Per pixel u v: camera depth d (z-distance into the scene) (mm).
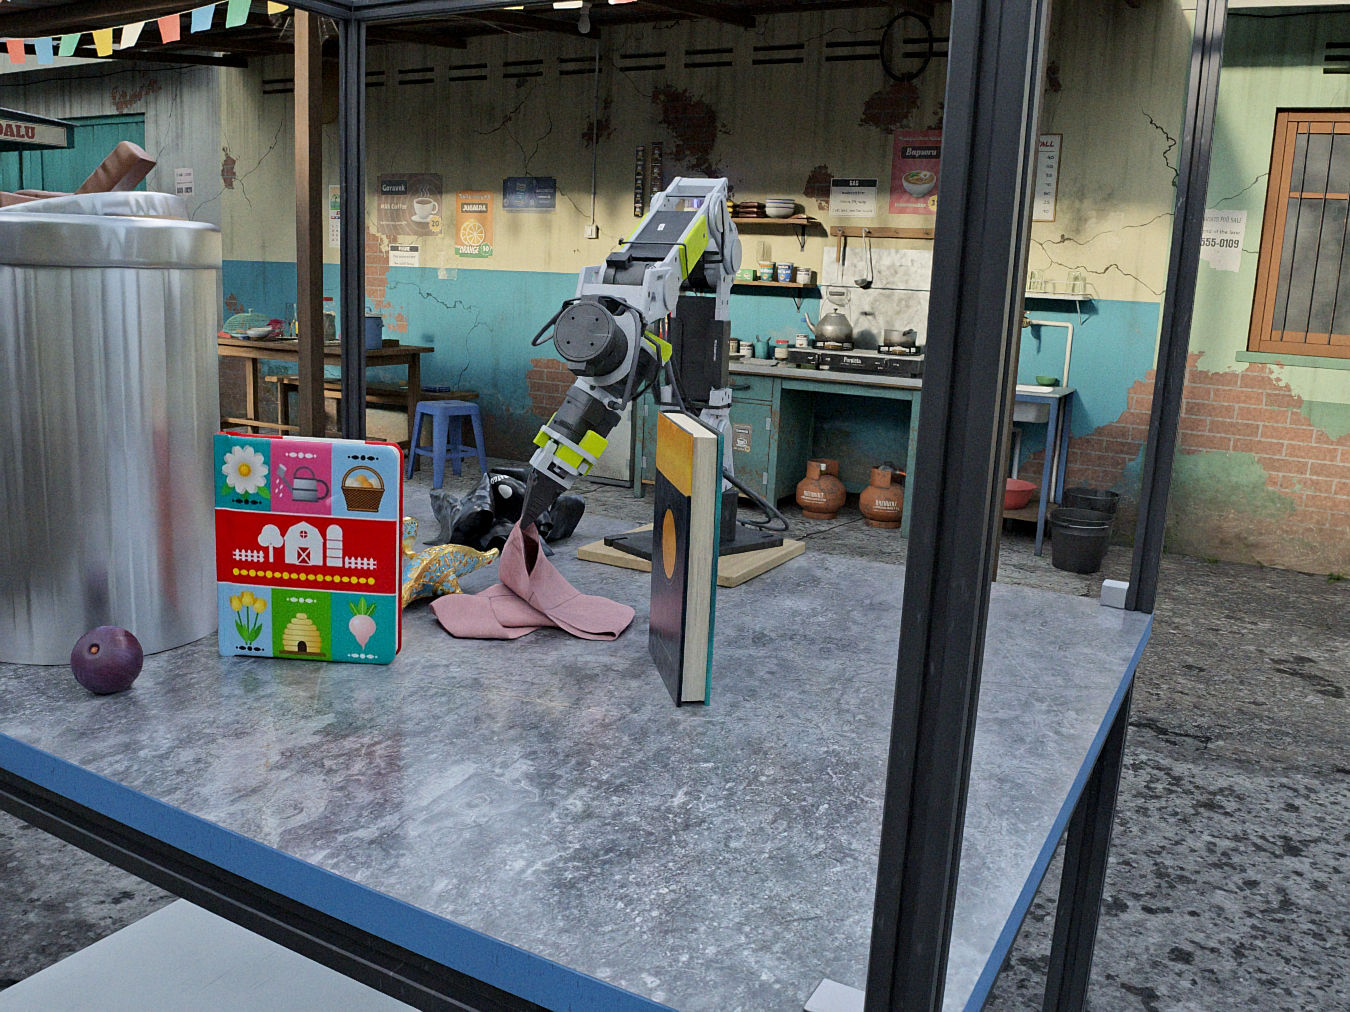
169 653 1018
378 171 7340
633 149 6427
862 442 6051
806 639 1148
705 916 638
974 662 471
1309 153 4913
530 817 746
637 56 6424
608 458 6398
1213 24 1164
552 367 6925
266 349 6413
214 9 5217
